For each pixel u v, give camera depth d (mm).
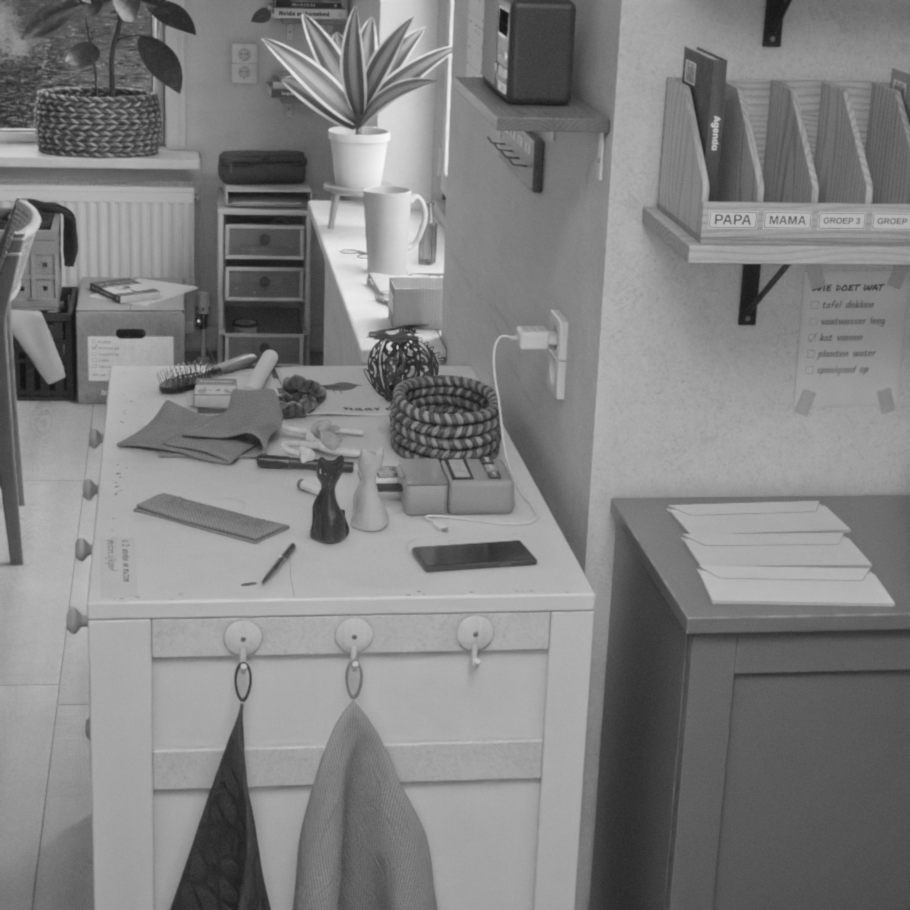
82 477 5236
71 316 5824
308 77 4969
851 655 2326
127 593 2347
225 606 2343
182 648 2355
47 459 5368
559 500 2883
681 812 2362
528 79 2605
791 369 2655
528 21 2580
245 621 2350
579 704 2452
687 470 2681
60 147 6053
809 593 2341
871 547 2513
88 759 3693
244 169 6035
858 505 2668
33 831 3427
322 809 2387
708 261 2332
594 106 2627
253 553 2491
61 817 3478
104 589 2356
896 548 2513
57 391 5891
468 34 3697
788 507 2633
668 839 2401
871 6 2511
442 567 2451
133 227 6179
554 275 2909
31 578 4542
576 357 2755
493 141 3447
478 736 2459
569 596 2402
